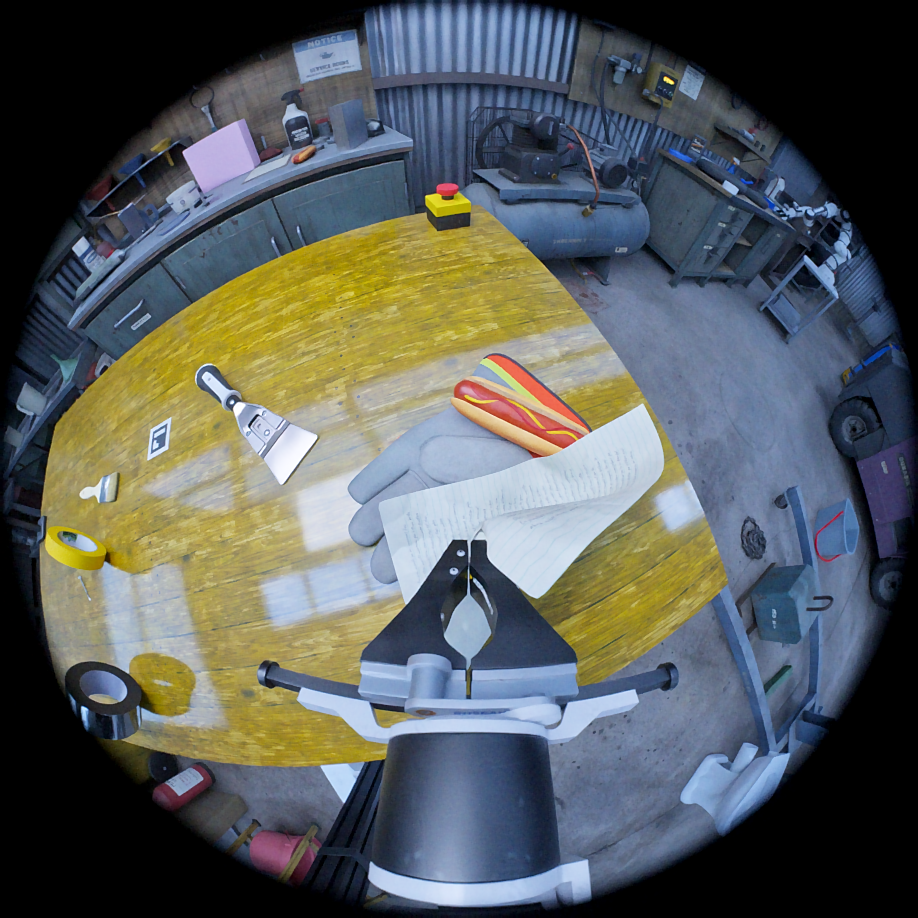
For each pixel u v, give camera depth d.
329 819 0.592
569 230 1.101
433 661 0.085
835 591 0.847
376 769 0.365
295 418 0.319
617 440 0.238
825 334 1.819
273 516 0.280
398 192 0.712
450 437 0.283
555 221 1.054
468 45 0.474
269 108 0.485
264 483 0.292
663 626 0.242
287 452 0.301
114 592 0.226
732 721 0.701
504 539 0.143
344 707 0.080
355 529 0.263
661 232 1.470
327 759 0.190
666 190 1.208
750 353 1.462
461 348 0.352
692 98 0.552
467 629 0.200
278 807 0.580
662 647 0.896
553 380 0.338
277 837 0.428
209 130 0.428
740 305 1.669
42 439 0.695
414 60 0.524
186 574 0.251
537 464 0.280
